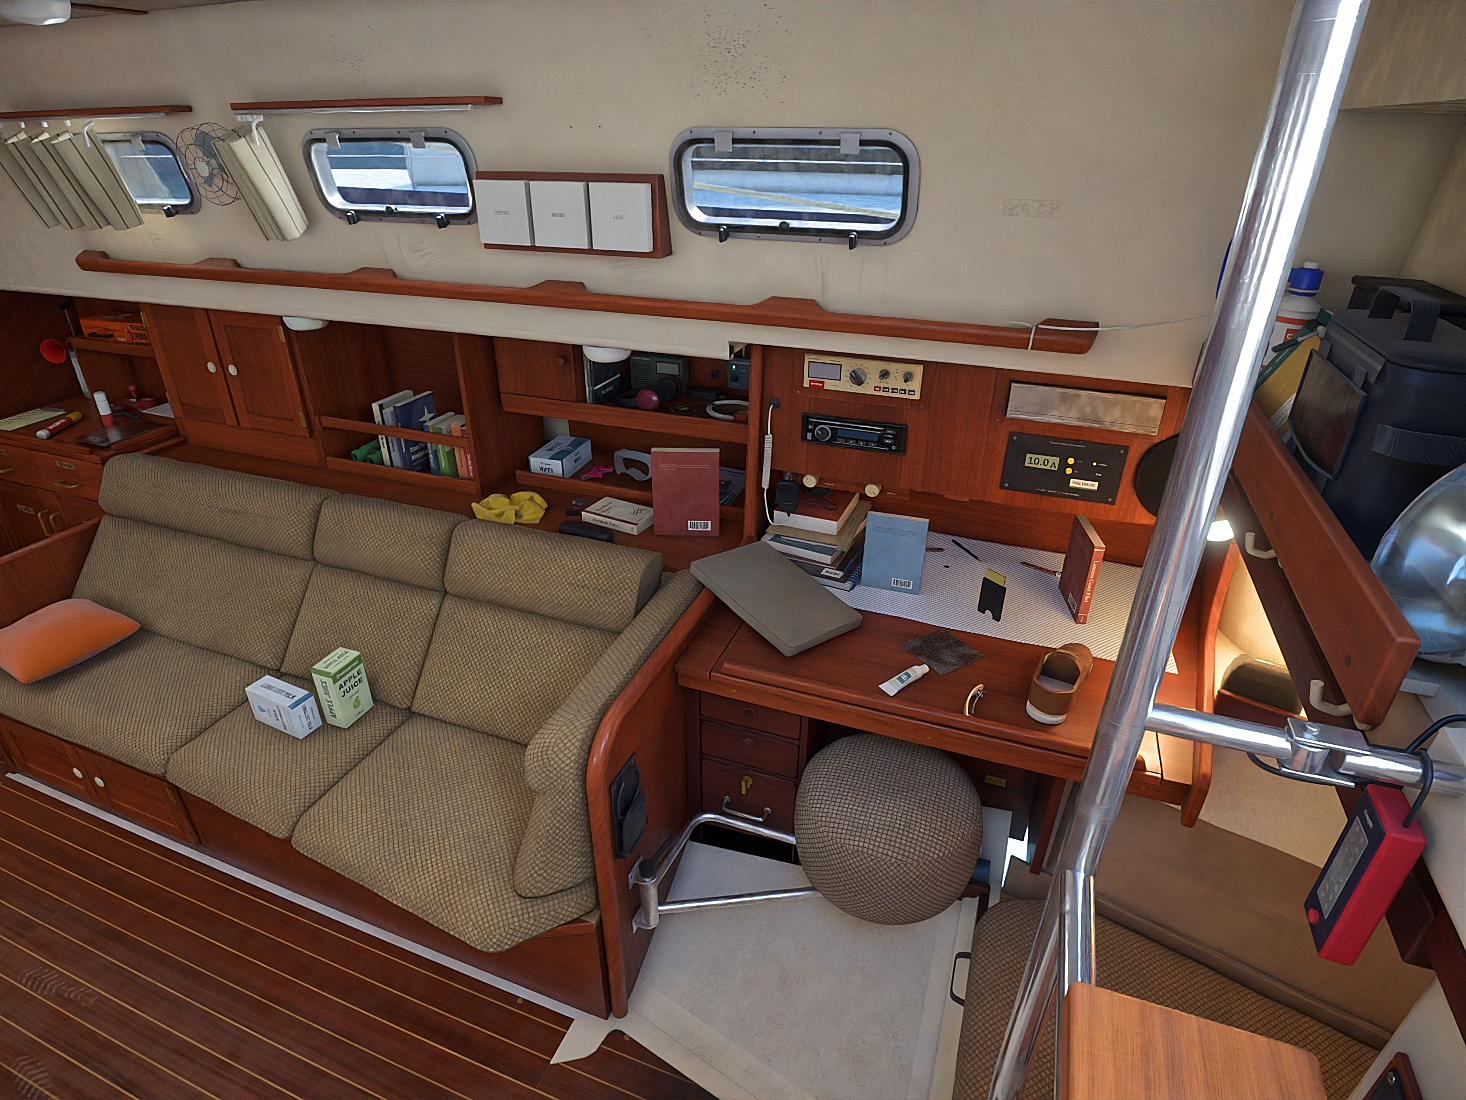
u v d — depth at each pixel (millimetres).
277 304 2054
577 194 1502
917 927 1699
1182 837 1477
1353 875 550
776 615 1697
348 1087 1565
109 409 2665
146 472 2335
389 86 1568
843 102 1302
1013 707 1526
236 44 1628
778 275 1527
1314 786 1386
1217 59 1097
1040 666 1531
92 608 2156
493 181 1551
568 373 2127
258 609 2150
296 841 1656
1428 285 1013
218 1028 1664
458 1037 1659
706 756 1794
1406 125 1065
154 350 2493
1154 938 1494
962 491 1824
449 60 1492
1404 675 555
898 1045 1567
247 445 2556
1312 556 717
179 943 1840
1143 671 540
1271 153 397
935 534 2173
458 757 1819
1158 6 1085
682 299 1631
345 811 1678
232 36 1620
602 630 1889
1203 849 1458
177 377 2517
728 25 1291
